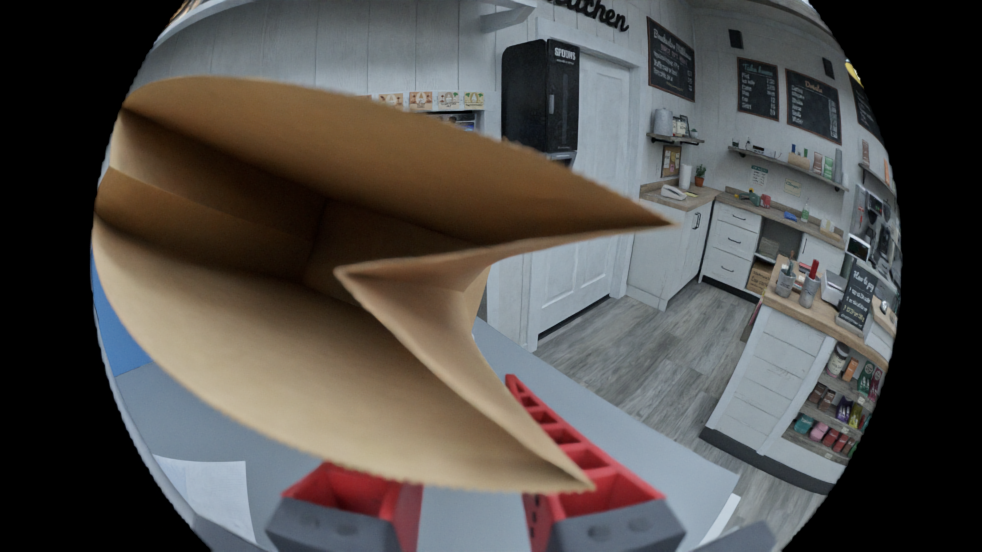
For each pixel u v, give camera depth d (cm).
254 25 71.0
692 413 166.8
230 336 7.5
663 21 219.3
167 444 41.4
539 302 215.6
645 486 5.7
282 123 7.0
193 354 5.1
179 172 9.8
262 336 9.2
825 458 75.3
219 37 63.1
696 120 304.6
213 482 40.4
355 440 5.0
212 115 7.1
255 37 73.8
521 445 6.6
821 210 213.6
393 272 6.3
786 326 104.9
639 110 225.8
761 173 263.0
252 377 5.8
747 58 227.5
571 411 73.1
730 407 132.5
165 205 8.9
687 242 259.4
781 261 141.9
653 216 5.1
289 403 5.5
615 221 6.4
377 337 17.7
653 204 254.0
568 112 138.7
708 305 275.6
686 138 250.0
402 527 5.4
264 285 19.0
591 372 209.0
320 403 6.1
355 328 17.9
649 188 267.9
